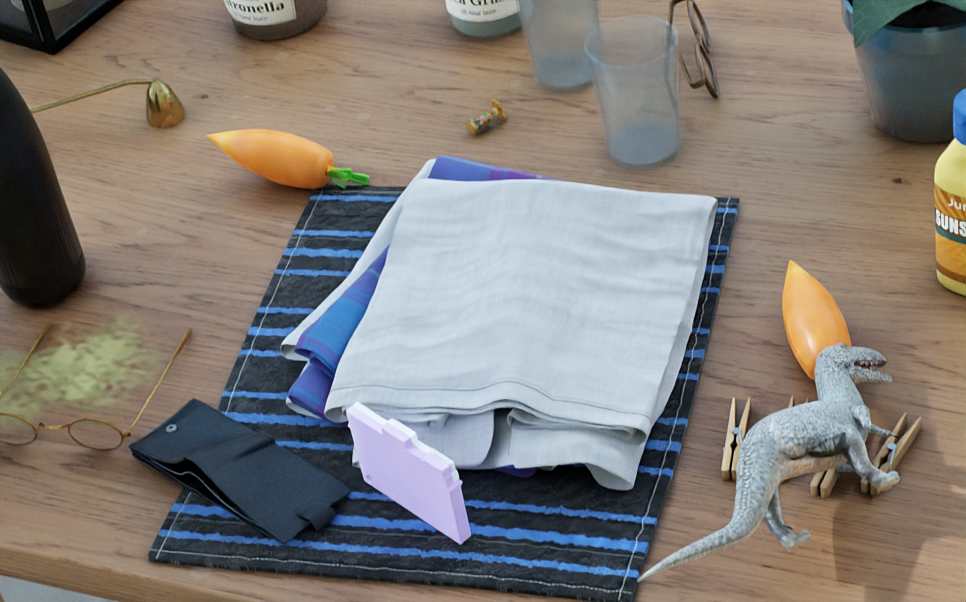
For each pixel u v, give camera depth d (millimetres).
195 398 1636
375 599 1455
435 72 1918
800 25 1888
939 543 1417
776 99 1811
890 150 1737
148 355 1683
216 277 1744
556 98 1860
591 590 1426
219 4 2059
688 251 1627
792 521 1451
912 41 1651
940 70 1672
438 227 1681
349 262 1726
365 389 1556
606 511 1478
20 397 1668
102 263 1780
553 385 1523
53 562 1534
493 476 1520
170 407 1633
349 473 1544
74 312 1737
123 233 1807
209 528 1523
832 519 1447
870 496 1458
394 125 1866
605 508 1480
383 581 1465
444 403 1532
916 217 1669
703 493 1483
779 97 1813
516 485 1510
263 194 1819
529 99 1865
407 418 1537
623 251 1639
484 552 1466
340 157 1842
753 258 1662
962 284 1584
